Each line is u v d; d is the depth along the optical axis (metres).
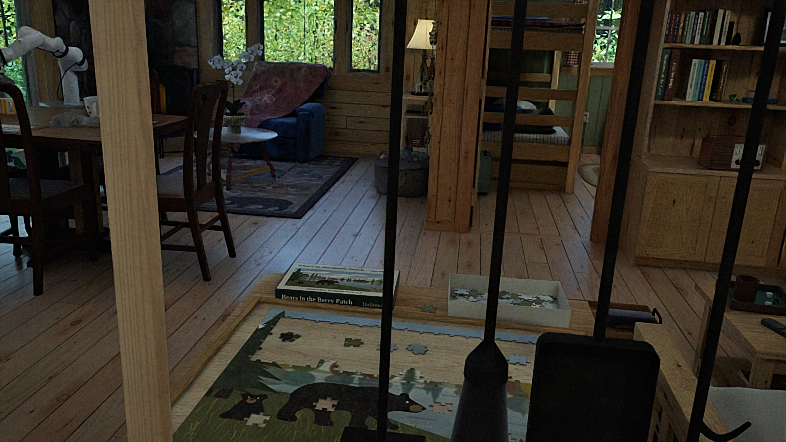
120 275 0.673
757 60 3.847
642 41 0.503
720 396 1.565
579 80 5.316
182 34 6.854
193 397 1.082
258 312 1.404
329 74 6.480
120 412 2.260
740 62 3.862
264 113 6.305
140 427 0.724
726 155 3.652
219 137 3.566
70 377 2.464
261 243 4.017
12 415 2.223
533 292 1.554
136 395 0.713
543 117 5.460
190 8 6.755
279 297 1.459
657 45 3.705
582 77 5.305
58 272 3.445
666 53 3.668
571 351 0.594
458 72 4.108
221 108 3.519
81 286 3.288
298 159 6.222
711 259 3.785
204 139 3.407
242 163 6.170
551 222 4.714
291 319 1.377
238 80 5.272
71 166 3.511
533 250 4.096
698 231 3.752
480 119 4.283
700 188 3.687
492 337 0.591
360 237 4.207
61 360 2.581
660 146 4.059
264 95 6.517
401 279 3.538
